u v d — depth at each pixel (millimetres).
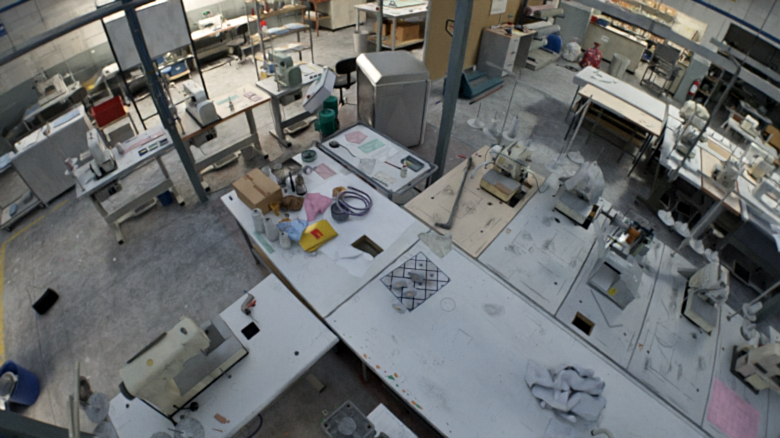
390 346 1481
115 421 1097
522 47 5743
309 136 3968
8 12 2634
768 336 1342
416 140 3773
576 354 1429
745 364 1149
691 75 5482
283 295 1660
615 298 1586
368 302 1639
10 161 2403
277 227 1957
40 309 2042
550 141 4130
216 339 1352
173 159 3652
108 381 1828
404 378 1375
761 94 5628
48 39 832
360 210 2016
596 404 1155
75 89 3817
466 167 2348
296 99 3494
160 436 912
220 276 2565
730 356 1290
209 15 5392
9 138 3231
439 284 1717
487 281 1737
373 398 1978
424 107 3459
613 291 1577
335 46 6343
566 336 1501
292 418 1854
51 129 2765
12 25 2782
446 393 1327
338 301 1636
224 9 5542
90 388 1758
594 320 1543
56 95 3644
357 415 898
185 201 3153
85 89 3704
